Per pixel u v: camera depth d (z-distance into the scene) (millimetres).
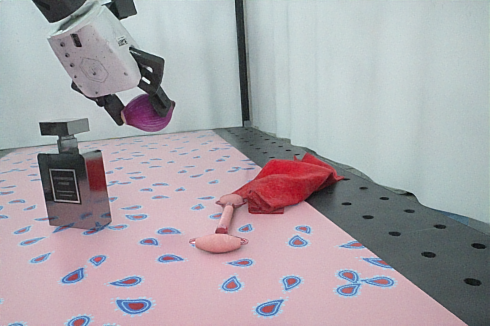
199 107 1262
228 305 311
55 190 489
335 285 329
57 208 495
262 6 1054
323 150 785
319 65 758
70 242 452
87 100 1177
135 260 397
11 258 420
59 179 482
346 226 448
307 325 281
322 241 412
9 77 1128
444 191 469
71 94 1168
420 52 494
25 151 1080
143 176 726
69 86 1162
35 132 1167
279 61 984
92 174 472
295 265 366
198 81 1242
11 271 391
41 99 1163
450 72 438
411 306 295
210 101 1264
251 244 416
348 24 651
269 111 1112
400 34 518
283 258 381
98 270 381
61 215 496
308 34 813
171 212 528
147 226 484
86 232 478
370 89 603
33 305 329
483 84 412
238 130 1205
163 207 550
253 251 400
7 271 392
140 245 431
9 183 741
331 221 465
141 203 573
